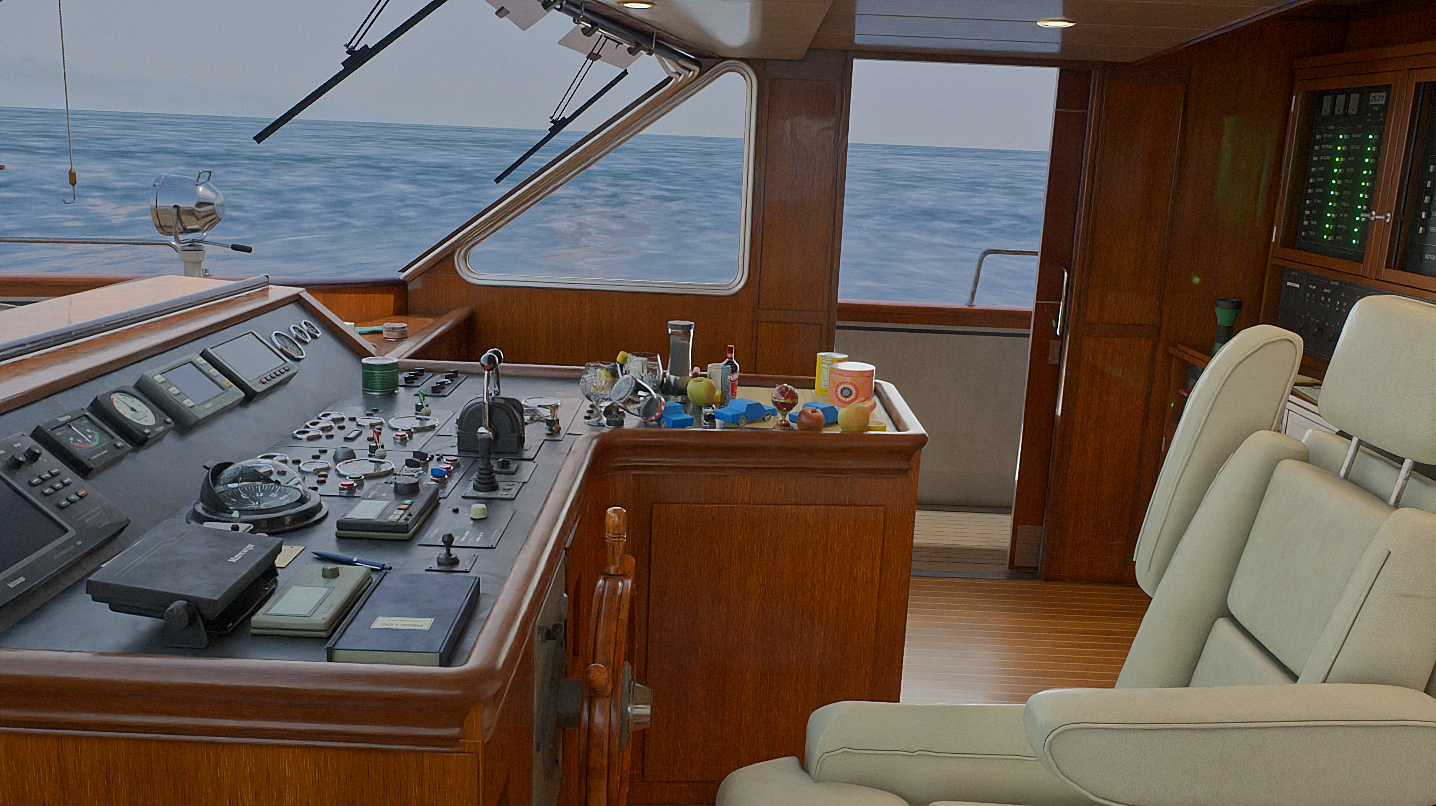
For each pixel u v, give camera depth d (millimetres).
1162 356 4185
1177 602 1721
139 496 1880
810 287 4143
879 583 2611
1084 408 4228
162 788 1371
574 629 2337
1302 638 1463
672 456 2494
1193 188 4056
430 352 3646
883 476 2551
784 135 4030
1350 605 1327
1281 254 3983
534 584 1627
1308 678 1348
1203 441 1760
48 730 1352
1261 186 4053
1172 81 3975
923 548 4673
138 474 1924
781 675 2631
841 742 1775
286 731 1345
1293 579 1512
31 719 1344
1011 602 4154
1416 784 1236
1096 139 4020
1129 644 3841
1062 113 4074
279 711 1340
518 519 1957
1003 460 5213
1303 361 3867
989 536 4852
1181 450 1782
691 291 4144
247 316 2699
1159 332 4166
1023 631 3908
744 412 2634
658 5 3045
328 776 1365
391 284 4039
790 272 4132
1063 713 1233
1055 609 4108
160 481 1955
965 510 5181
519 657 1591
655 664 2595
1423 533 1299
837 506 2556
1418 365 1385
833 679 2646
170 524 1626
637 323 4176
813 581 2588
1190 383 4090
